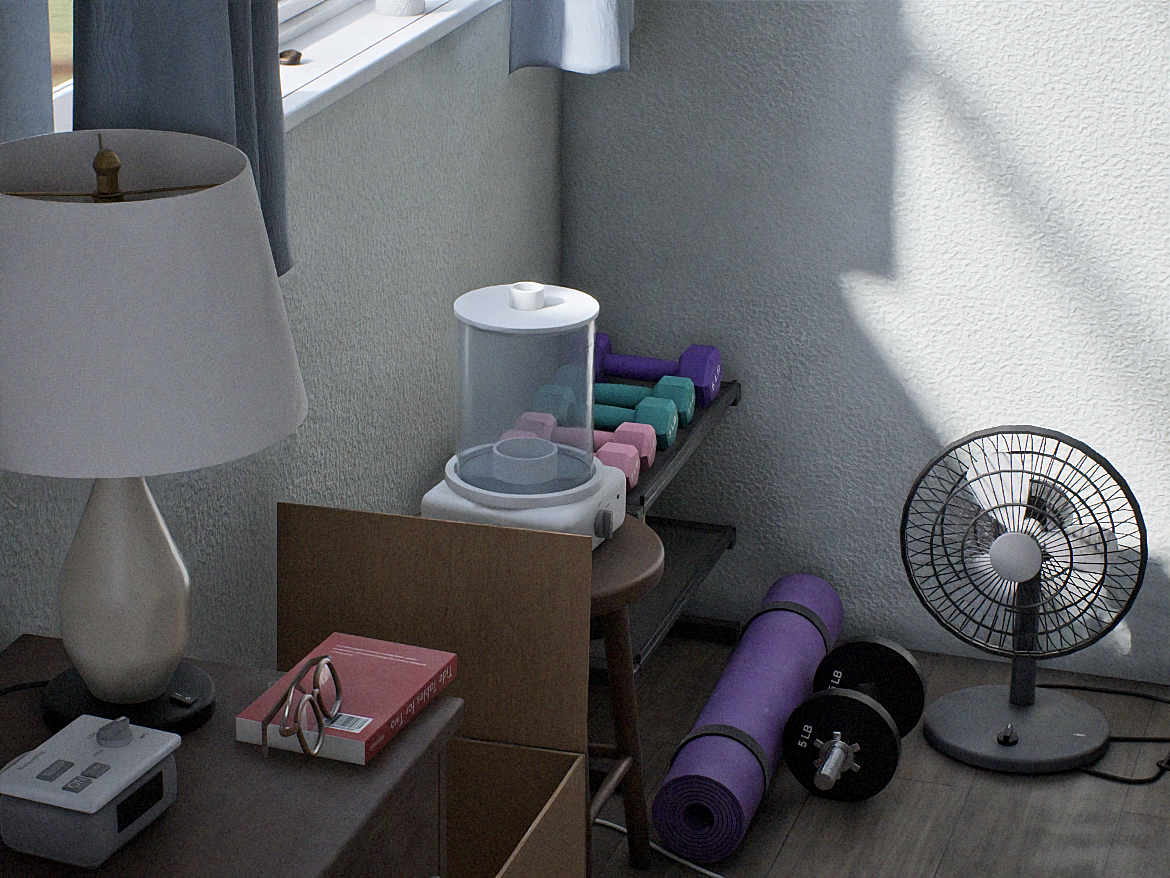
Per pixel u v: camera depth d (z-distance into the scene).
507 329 2.964
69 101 2.678
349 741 2.238
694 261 3.812
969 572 3.591
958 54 3.619
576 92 3.784
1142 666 3.814
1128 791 3.528
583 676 2.899
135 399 2.101
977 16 3.596
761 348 3.825
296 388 2.217
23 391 2.104
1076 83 3.587
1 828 2.094
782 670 3.589
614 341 3.884
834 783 3.489
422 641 2.942
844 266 3.754
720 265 3.804
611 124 3.784
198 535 2.821
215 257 2.121
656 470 3.505
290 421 2.197
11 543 2.446
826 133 3.702
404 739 2.283
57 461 2.105
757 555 3.925
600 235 3.839
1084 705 3.701
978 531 3.499
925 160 3.676
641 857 3.322
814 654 3.688
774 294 3.795
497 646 2.919
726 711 3.458
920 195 3.693
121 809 2.084
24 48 2.365
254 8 2.522
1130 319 3.665
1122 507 3.750
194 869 2.085
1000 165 3.649
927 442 3.800
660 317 3.853
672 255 3.819
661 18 3.717
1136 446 3.718
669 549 3.797
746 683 3.531
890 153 3.686
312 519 2.946
